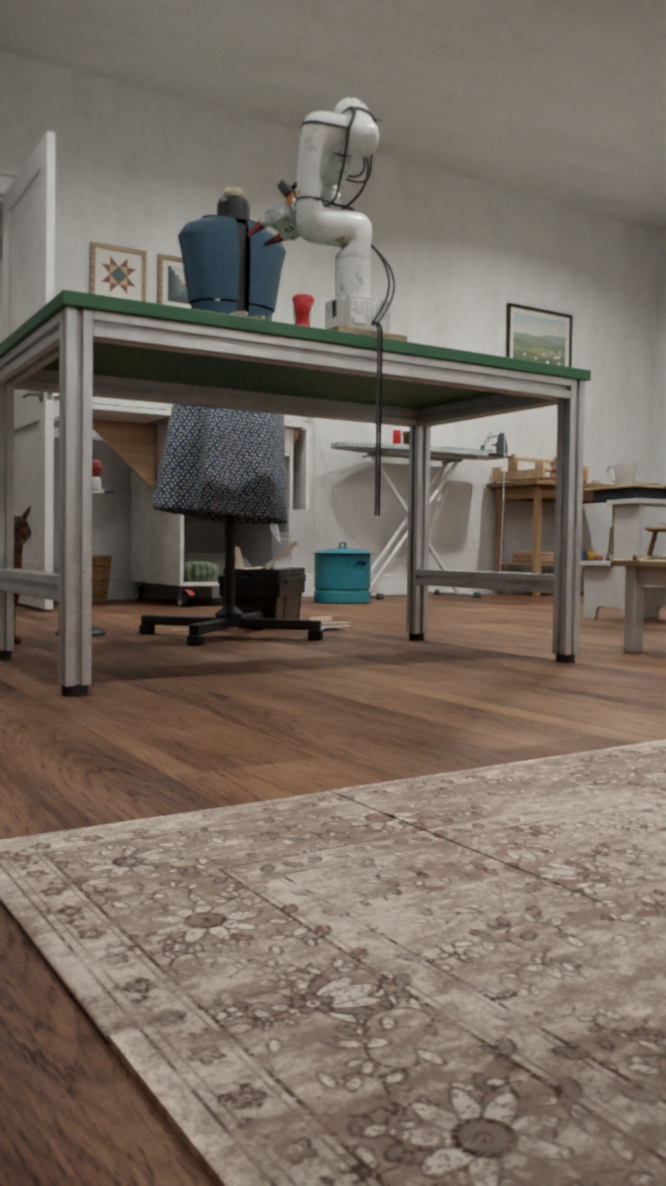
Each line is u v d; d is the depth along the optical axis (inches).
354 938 26.37
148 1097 18.87
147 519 188.69
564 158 230.76
